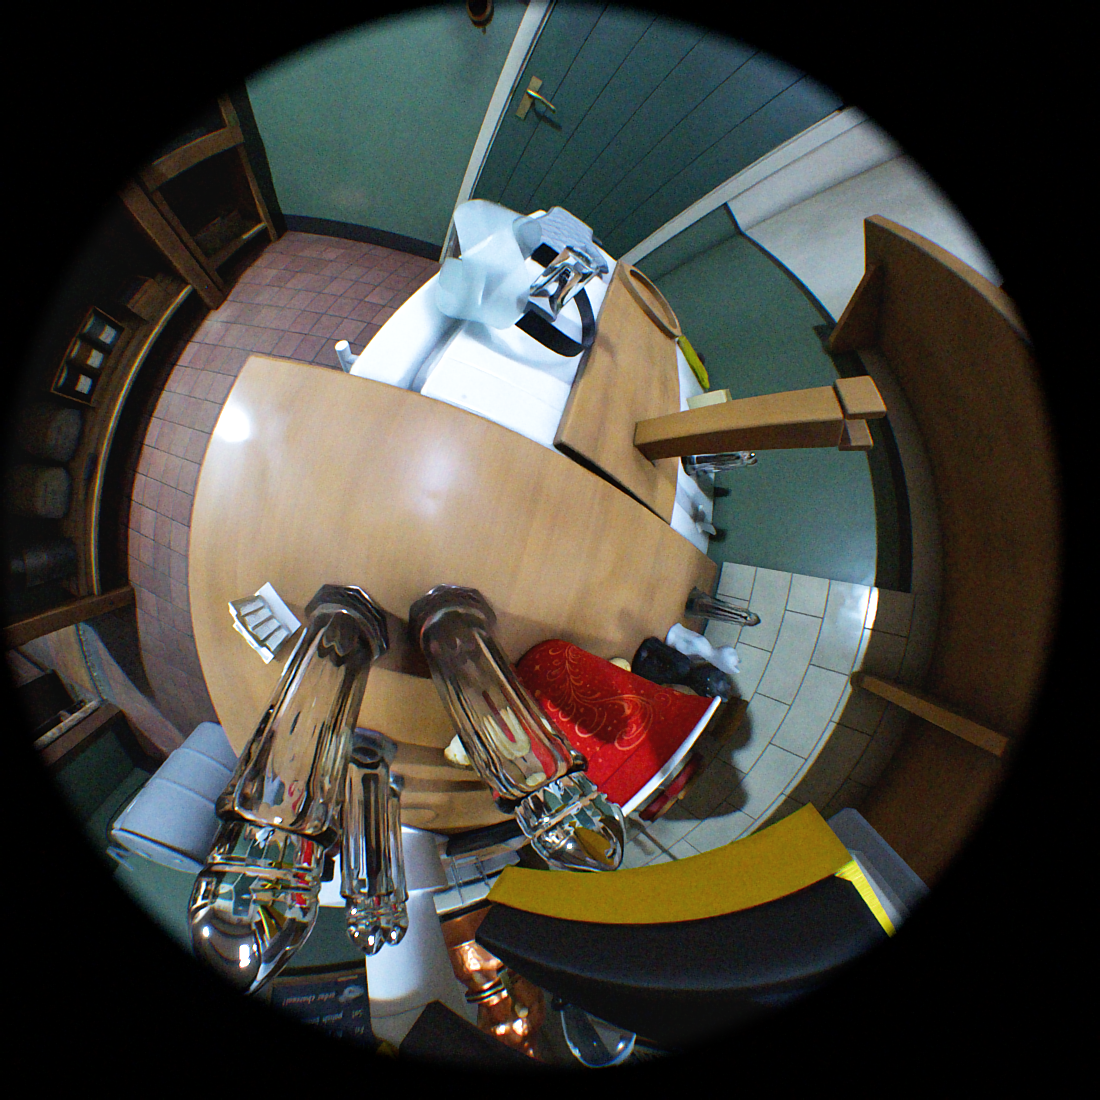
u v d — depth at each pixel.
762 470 0.269
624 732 0.057
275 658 0.057
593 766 0.053
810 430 0.054
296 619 0.067
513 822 0.153
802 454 0.186
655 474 0.213
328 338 0.497
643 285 0.222
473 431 0.107
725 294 0.261
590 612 0.158
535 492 0.127
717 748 0.182
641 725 0.056
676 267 0.415
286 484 0.062
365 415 0.079
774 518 0.242
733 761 0.143
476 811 0.128
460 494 0.108
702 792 0.145
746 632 0.242
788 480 0.217
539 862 0.234
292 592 0.066
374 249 0.393
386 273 0.509
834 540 0.130
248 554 0.051
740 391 0.301
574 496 0.141
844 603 0.096
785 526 0.220
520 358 0.144
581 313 0.164
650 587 0.197
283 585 0.064
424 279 0.632
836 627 0.099
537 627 0.137
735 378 0.308
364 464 0.083
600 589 0.160
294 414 0.058
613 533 0.161
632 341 0.192
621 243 0.403
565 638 0.149
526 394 0.150
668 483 0.228
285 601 0.064
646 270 0.510
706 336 0.365
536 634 0.137
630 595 0.181
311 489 0.070
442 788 0.108
